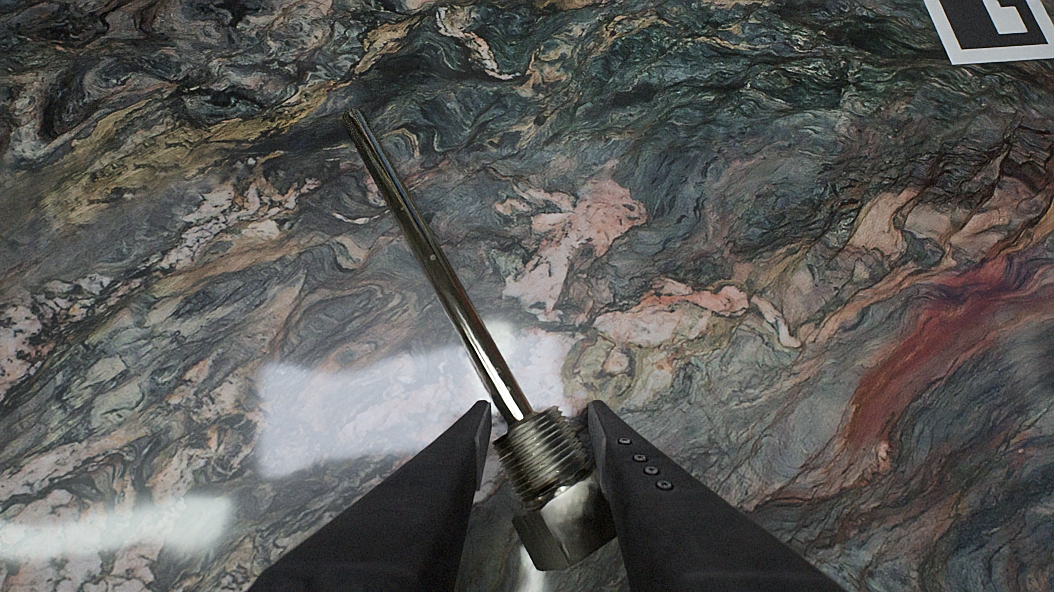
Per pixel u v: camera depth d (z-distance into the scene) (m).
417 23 0.199
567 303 0.169
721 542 0.070
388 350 0.161
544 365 0.162
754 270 0.177
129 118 0.179
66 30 0.189
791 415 0.162
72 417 0.149
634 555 0.083
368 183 0.178
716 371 0.165
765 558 0.066
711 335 0.169
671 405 0.161
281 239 0.170
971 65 0.210
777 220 0.183
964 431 0.164
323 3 0.199
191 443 0.149
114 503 0.143
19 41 0.186
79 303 0.159
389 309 0.165
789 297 0.174
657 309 0.170
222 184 0.174
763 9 0.212
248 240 0.169
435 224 0.175
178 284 0.163
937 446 0.162
